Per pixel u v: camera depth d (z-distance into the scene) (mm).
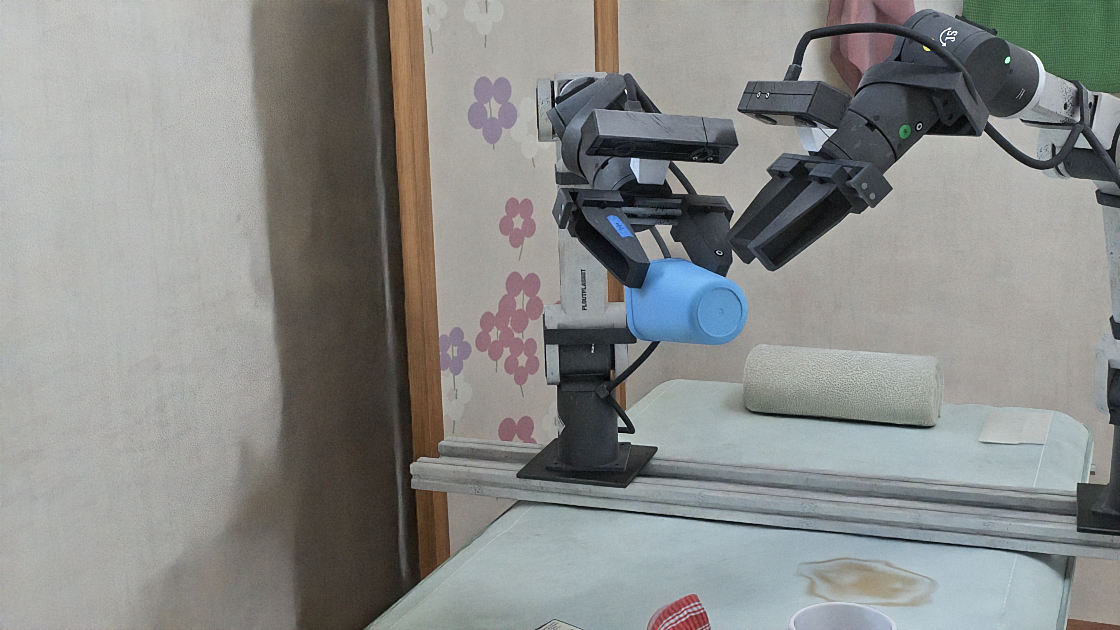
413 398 1772
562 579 1387
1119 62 2331
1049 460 1680
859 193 1004
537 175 2254
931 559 1406
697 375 2836
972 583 1350
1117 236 1313
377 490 2222
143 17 1641
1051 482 1615
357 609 2188
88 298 1586
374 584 2232
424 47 2087
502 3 2158
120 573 1666
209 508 1820
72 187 1551
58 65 1519
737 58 2657
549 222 2284
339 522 2121
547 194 2272
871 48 2493
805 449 1740
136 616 1698
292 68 1931
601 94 1209
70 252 1555
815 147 1054
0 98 1446
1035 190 2501
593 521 1534
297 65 1941
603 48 2280
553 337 1548
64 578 1578
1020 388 2591
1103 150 1156
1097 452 2563
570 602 1337
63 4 1520
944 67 1045
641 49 2726
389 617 1330
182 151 1723
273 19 1882
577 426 1570
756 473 1574
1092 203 2469
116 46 1602
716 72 2679
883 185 1002
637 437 1807
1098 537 1383
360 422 2160
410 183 1710
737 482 1589
